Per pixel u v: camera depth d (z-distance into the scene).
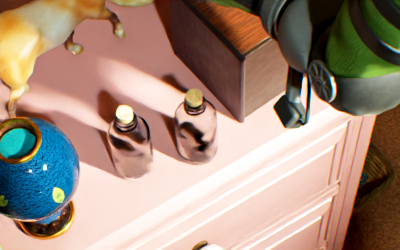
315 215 1.173
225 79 0.913
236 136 0.945
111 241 0.919
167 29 1.014
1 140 0.814
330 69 0.678
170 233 0.989
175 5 0.911
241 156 0.935
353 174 1.166
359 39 0.627
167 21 1.018
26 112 0.992
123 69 0.999
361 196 1.726
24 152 0.806
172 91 0.979
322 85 0.696
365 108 0.690
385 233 1.698
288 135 0.941
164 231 0.984
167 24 1.017
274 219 1.124
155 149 0.952
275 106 0.800
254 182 0.999
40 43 0.899
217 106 0.964
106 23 1.028
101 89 0.992
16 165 0.802
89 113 0.981
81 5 0.912
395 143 1.773
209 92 0.972
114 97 0.985
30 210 0.824
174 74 0.988
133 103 0.979
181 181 0.932
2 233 0.934
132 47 1.010
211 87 0.961
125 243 0.926
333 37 0.664
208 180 0.931
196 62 0.955
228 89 0.922
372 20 0.603
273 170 1.001
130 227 0.921
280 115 0.795
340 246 1.377
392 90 0.678
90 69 1.005
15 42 0.883
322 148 1.012
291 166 1.008
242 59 0.854
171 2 0.916
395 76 0.673
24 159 0.793
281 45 0.733
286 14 0.724
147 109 0.974
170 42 1.006
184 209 0.934
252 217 1.057
